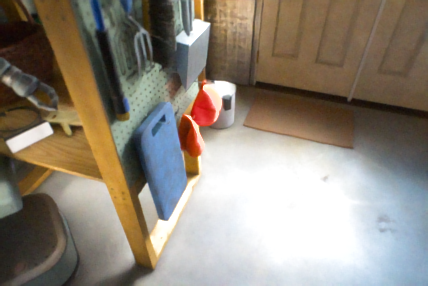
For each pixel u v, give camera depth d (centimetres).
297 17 210.7
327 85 236.6
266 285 132.4
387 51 208.5
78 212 158.2
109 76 71.3
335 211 162.5
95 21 63.2
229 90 200.8
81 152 108.4
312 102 239.9
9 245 117.4
